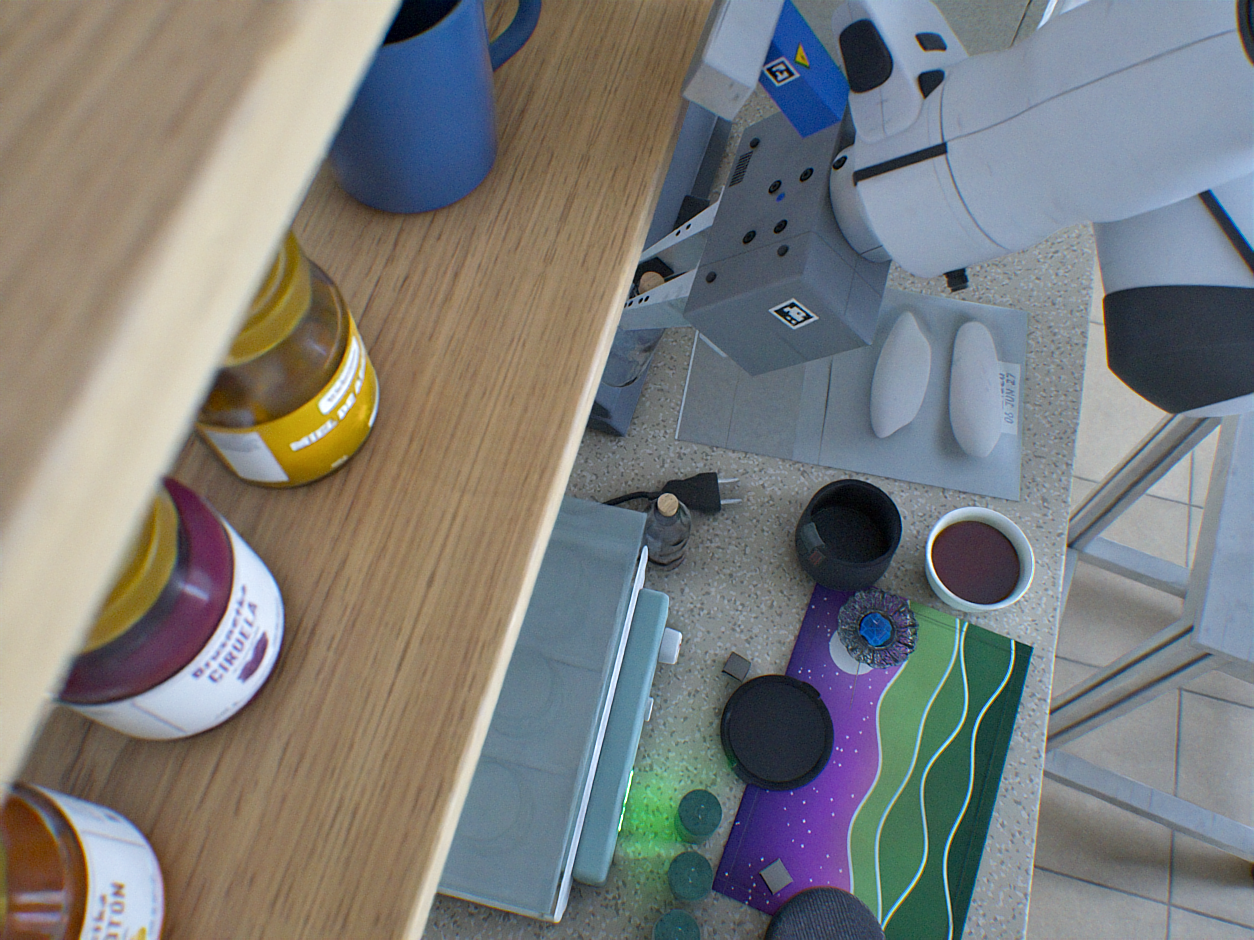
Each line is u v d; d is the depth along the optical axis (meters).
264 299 0.334
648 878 0.782
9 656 0.111
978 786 0.808
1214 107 0.388
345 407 0.387
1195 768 1.688
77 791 0.366
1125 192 0.426
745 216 0.558
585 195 0.474
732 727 0.818
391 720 0.376
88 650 0.292
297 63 0.140
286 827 0.361
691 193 1.017
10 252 0.122
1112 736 1.710
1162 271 0.475
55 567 0.115
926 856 0.787
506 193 0.474
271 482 0.401
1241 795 1.671
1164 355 0.474
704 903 0.775
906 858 0.786
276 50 0.136
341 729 0.375
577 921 0.770
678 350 0.972
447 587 0.397
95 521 0.120
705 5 0.523
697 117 1.009
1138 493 1.494
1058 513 0.904
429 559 0.402
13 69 0.133
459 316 0.447
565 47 0.511
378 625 0.391
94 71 0.133
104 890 0.303
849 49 0.488
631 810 0.802
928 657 0.850
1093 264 1.013
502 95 0.499
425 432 0.424
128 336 0.119
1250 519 1.079
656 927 0.713
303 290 0.344
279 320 0.336
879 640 0.849
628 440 0.934
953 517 0.847
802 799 0.804
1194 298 0.464
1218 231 0.460
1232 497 1.090
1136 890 1.613
